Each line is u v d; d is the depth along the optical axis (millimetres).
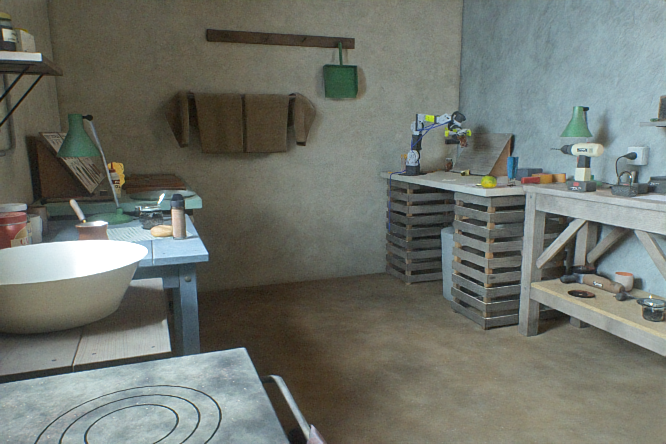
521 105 3382
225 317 3104
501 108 3571
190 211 2319
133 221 1975
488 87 3689
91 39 3130
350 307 3266
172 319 2976
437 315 3118
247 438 592
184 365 778
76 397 688
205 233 3551
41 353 924
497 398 2155
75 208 1471
